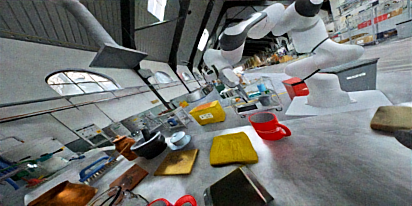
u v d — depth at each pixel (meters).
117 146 0.517
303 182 0.176
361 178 0.154
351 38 3.747
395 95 1.076
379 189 0.138
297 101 0.699
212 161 0.298
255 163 0.245
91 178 0.502
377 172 0.153
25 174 1.578
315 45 0.438
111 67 2.791
